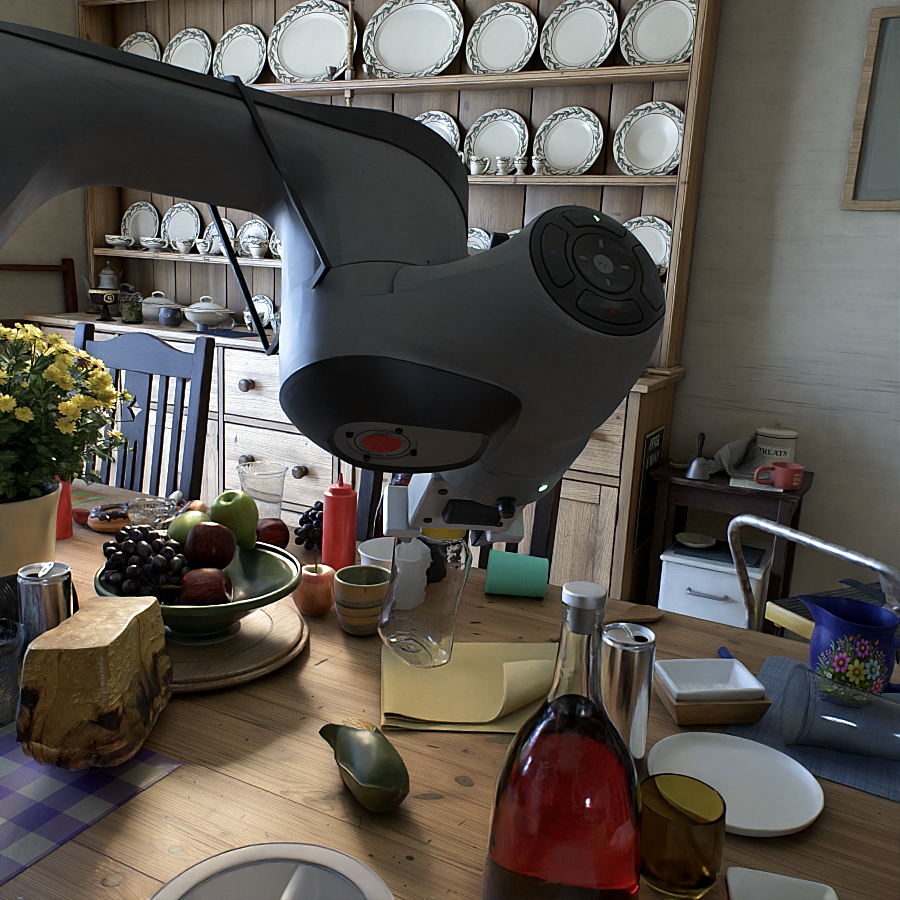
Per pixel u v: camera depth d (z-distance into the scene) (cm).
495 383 39.9
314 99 350.1
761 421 295.8
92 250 396.0
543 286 37.3
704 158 290.5
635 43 287.5
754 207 285.9
